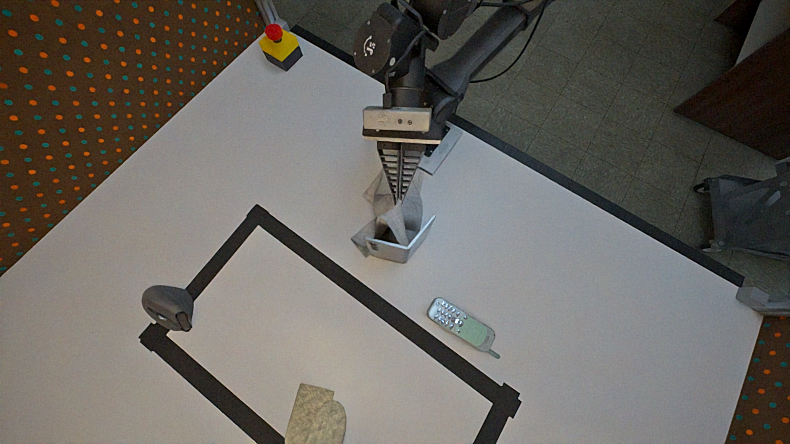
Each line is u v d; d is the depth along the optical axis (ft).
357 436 1.613
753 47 4.861
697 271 1.876
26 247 1.904
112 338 1.764
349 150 2.140
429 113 1.144
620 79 5.962
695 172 5.344
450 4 1.053
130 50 1.784
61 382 1.695
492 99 5.824
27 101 1.540
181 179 2.074
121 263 1.898
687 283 1.854
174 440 1.609
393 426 1.627
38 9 1.400
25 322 1.792
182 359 1.729
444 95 1.636
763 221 4.084
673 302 1.820
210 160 2.118
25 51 1.439
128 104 1.935
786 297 1.666
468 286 1.851
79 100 1.714
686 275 1.869
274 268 1.887
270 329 1.778
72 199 1.971
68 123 1.731
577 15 6.478
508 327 1.779
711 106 5.303
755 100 4.877
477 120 5.680
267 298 1.832
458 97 1.646
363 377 1.699
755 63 4.508
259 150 2.141
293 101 2.267
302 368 1.714
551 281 1.859
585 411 1.647
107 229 1.966
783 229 3.838
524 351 1.739
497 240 1.939
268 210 2.004
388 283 1.857
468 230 1.959
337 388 1.683
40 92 1.562
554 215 1.990
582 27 6.375
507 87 5.909
